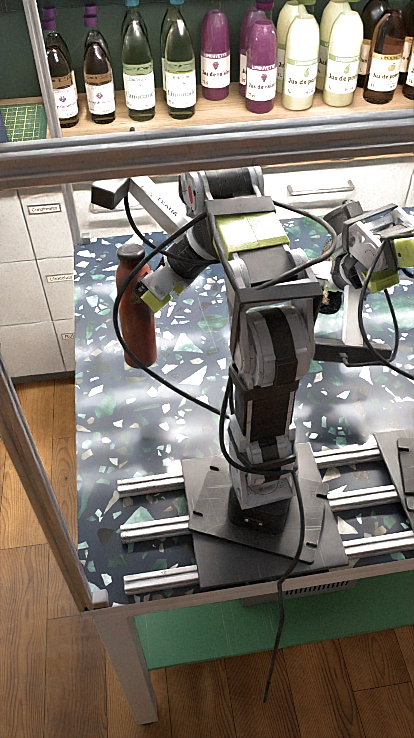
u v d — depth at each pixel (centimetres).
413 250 77.9
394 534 86.2
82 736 133.2
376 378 108.8
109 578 84.3
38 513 61.7
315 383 108.1
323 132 36.1
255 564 82.8
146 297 78.6
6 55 159.2
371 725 134.1
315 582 89.2
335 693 138.6
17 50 158.7
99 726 134.5
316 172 153.8
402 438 95.5
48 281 166.2
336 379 108.7
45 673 142.1
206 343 115.1
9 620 150.5
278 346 61.0
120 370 110.6
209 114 159.8
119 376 109.6
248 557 83.4
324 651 144.9
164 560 86.0
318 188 157.3
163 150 35.4
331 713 135.9
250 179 68.2
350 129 36.3
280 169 151.7
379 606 128.6
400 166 156.0
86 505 92.1
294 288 58.1
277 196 157.3
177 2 138.5
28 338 180.5
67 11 153.8
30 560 161.1
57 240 157.3
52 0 151.5
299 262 60.2
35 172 35.5
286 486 82.3
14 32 155.5
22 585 156.5
